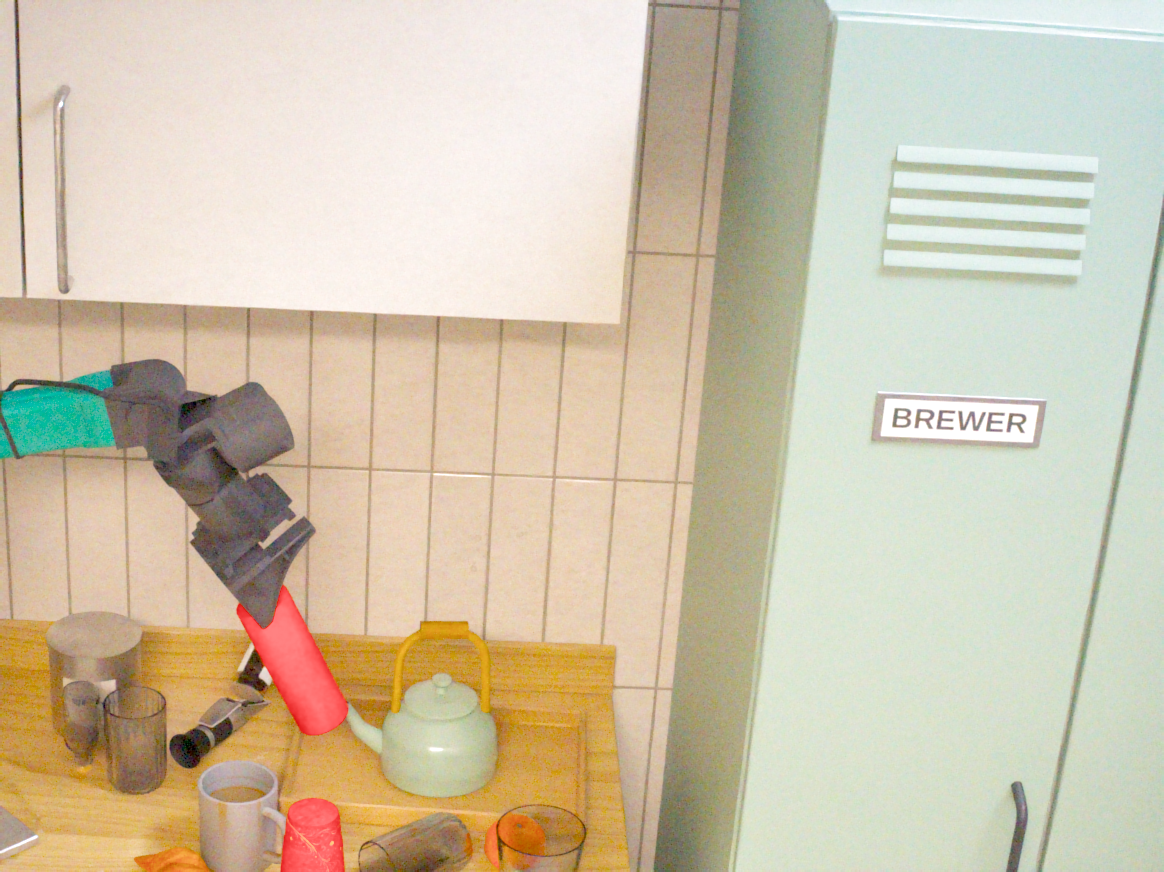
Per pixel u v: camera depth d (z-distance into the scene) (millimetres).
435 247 1964
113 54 1878
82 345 2333
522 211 1952
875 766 1944
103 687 2319
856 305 1757
